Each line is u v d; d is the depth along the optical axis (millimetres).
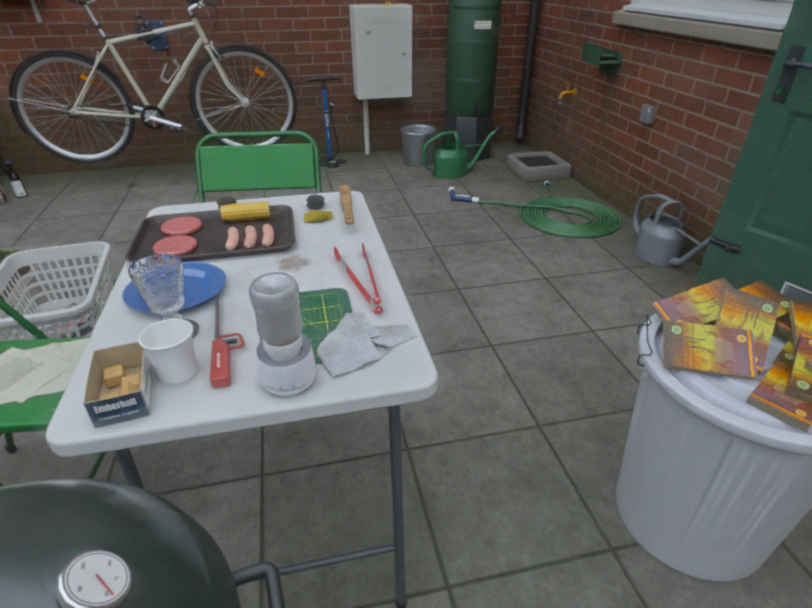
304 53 3807
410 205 3330
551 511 1468
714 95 2432
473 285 2500
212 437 1699
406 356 905
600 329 2198
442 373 1963
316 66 3871
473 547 1377
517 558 1352
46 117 3663
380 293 1078
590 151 3490
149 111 3442
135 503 577
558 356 2047
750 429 985
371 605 1253
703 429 1073
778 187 1851
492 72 3793
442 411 1796
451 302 2375
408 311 1022
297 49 3783
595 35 3277
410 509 1474
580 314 2292
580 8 3400
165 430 771
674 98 2683
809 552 1364
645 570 1325
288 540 1395
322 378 857
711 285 1254
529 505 1484
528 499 1501
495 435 1704
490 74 3784
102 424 765
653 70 2808
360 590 1283
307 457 1629
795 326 1152
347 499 1501
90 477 1390
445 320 2255
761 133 1841
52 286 2284
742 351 1103
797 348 1091
